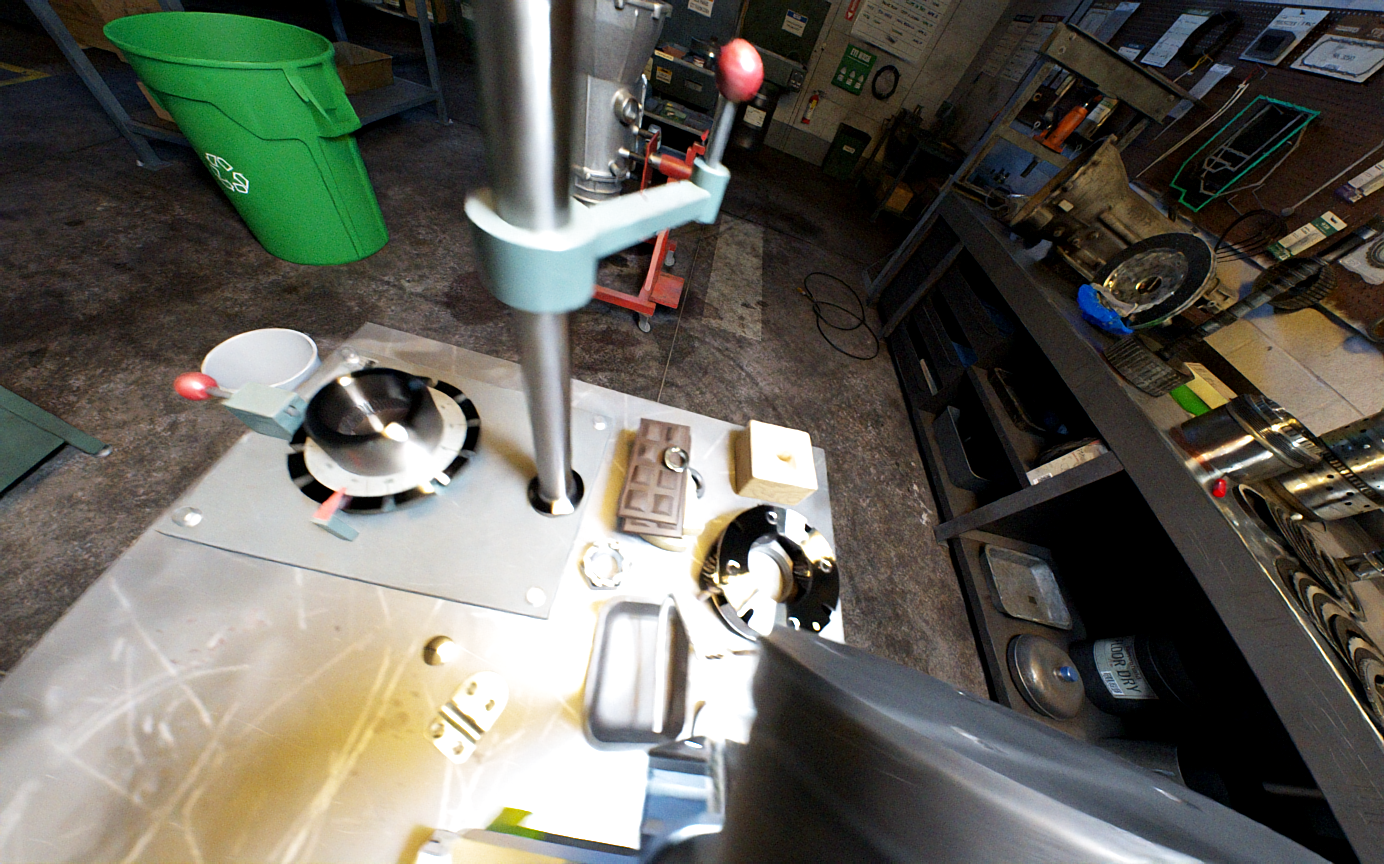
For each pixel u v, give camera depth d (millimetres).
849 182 5020
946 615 1467
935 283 2278
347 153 1440
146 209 1533
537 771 279
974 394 1932
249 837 218
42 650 233
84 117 1770
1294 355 1347
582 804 275
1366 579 838
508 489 386
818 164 5062
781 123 4744
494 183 136
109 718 226
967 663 1369
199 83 1029
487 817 256
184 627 265
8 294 1150
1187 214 1782
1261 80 1564
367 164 2182
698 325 2125
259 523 306
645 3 1113
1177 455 954
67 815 197
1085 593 1612
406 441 303
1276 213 1453
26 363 1052
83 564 846
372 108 2183
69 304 1197
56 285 1221
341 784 245
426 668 296
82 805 202
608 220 188
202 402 1152
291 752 246
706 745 160
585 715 278
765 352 2152
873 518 1655
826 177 4827
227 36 1262
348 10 3879
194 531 289
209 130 1140
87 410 1036
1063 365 1322
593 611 356
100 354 1137
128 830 203
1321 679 636
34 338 1100
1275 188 1468
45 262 1257
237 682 258
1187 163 1824
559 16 100
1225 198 1639
